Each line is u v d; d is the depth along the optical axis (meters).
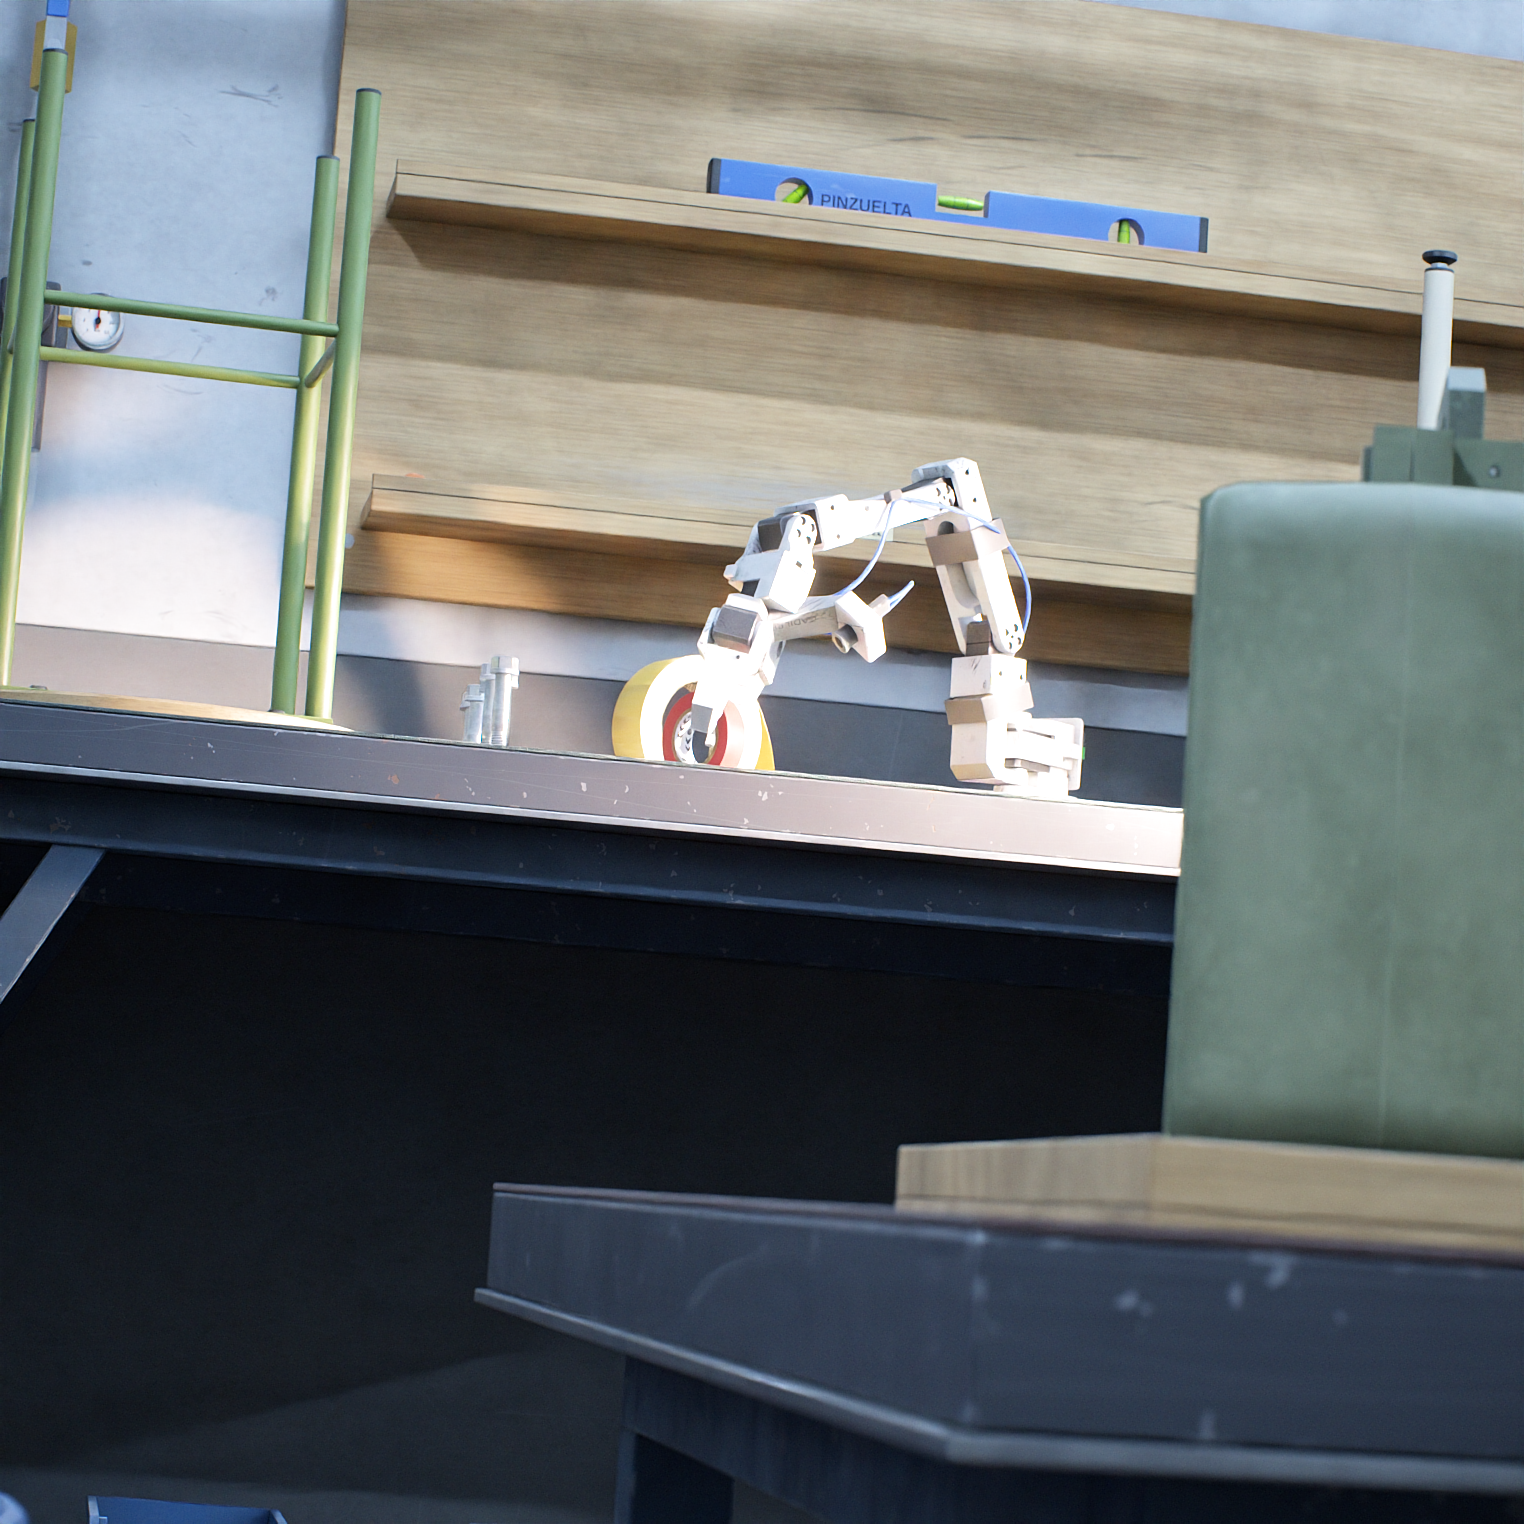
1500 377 3.699
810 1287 0.950
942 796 2.812
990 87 3.636
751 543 2.993
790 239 3.501
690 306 3.570
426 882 3.407
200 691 3.486
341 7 3.559
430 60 3.548
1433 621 1.252
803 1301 0.957
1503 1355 0.804
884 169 3.612
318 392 3.130
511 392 3.536
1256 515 1.266
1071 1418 0.788
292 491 3.119
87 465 3.485
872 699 3.589
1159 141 3.660
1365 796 1.249
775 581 2.939
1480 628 1.250
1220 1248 0.798
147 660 3.480
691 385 3.565
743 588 2.971
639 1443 1.532
